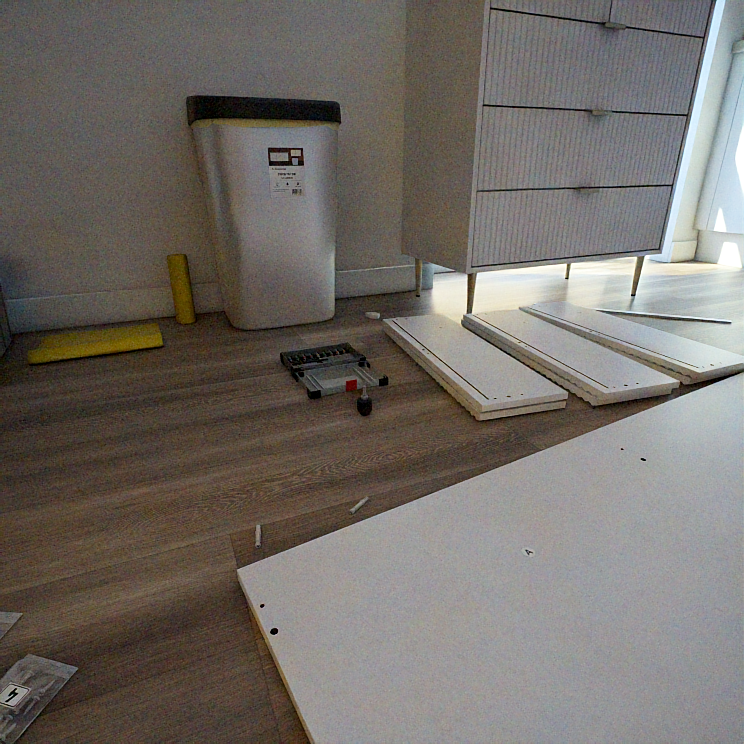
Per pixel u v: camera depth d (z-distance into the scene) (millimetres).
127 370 1142
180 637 490
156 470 762
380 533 605
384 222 1738
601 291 1834
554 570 548
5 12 1176
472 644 463
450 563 558
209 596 537
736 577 537
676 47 1424
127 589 547
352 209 1676
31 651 477
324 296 1456
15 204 1311
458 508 648
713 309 1596
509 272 2174
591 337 1262
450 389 1004
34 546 610
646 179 1552
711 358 1091
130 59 1300
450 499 666
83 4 1226
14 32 1194
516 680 431
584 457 760
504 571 547
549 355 1114
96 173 1357
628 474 717
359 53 1515
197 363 1180
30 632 497
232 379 1089
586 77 1338
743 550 574
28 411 951
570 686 425
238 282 1356
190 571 571
